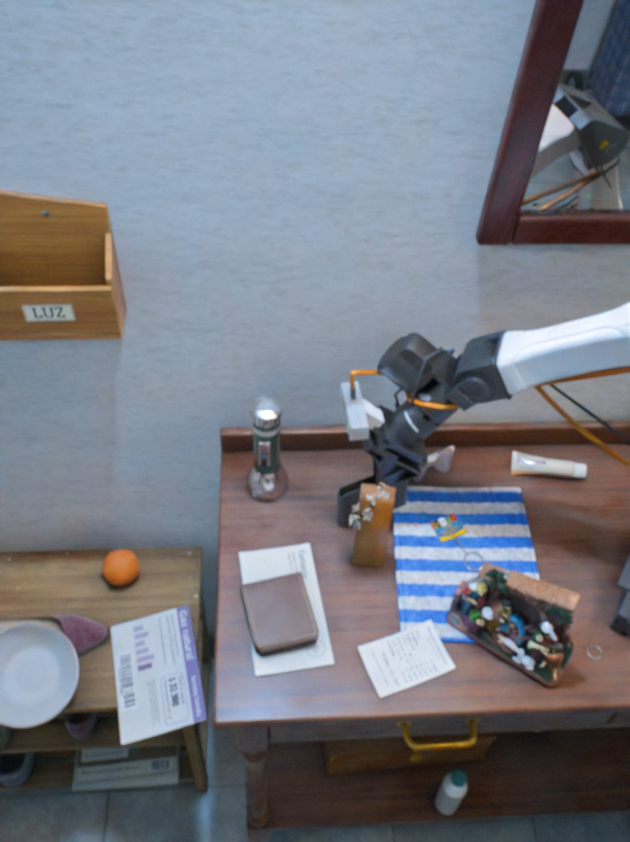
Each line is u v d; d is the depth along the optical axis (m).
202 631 1.631
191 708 1.272
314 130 0.901
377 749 1.419
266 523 1.185
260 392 1.217
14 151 0.899
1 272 1.013
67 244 0.987
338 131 0.903
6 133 0.883
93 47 0.818
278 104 0.875
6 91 0.847
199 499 1.415
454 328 1.141
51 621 1.376
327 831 1.630
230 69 0.843
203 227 0.989
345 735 1.104
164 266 1.030
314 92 0.868
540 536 1.186
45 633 1.295
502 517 1.202
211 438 1.292
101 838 1.607
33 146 0.896
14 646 1.297
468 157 0.937
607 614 1.101
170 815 1.640
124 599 1.423
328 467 1.262
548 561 1.157
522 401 1.267
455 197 0.977
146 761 1.627
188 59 0.833
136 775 1.611
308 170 0.938
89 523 1.451
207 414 1.248
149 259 1.021
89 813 1.638
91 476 1.348
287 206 0.973
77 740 1.460
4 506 1.397
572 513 1.217
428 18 0.816
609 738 1.583
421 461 1.080
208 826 1.629
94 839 1.605
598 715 1.113
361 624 1.078
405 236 1.017
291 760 1.533
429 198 0.976
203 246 1.010
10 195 0.932
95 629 1.355
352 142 0.915
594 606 1.109
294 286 1.067
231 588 1.108
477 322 1.135
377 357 1.176
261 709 0.993
